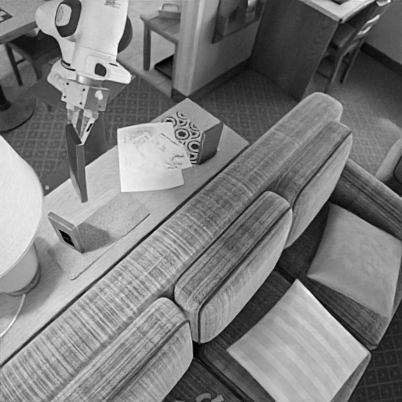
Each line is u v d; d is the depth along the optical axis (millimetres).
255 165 1135
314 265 1342
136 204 1084
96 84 673
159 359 798
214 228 995
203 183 1167
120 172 1142
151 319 837
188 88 2306
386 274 1317
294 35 2321
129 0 3148
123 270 898
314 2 2072
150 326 825
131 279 880
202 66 2256
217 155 1238
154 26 2184
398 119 2760
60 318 824
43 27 1062
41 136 2140
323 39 2190
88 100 661
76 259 963
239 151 1263
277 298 1331
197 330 1022
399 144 1943
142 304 858
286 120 1291
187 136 1263
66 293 912
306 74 2458
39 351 759
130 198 1092
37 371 731
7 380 715
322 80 2867
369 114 2726
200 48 2087
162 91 2496
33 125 2179
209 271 924
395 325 1796
